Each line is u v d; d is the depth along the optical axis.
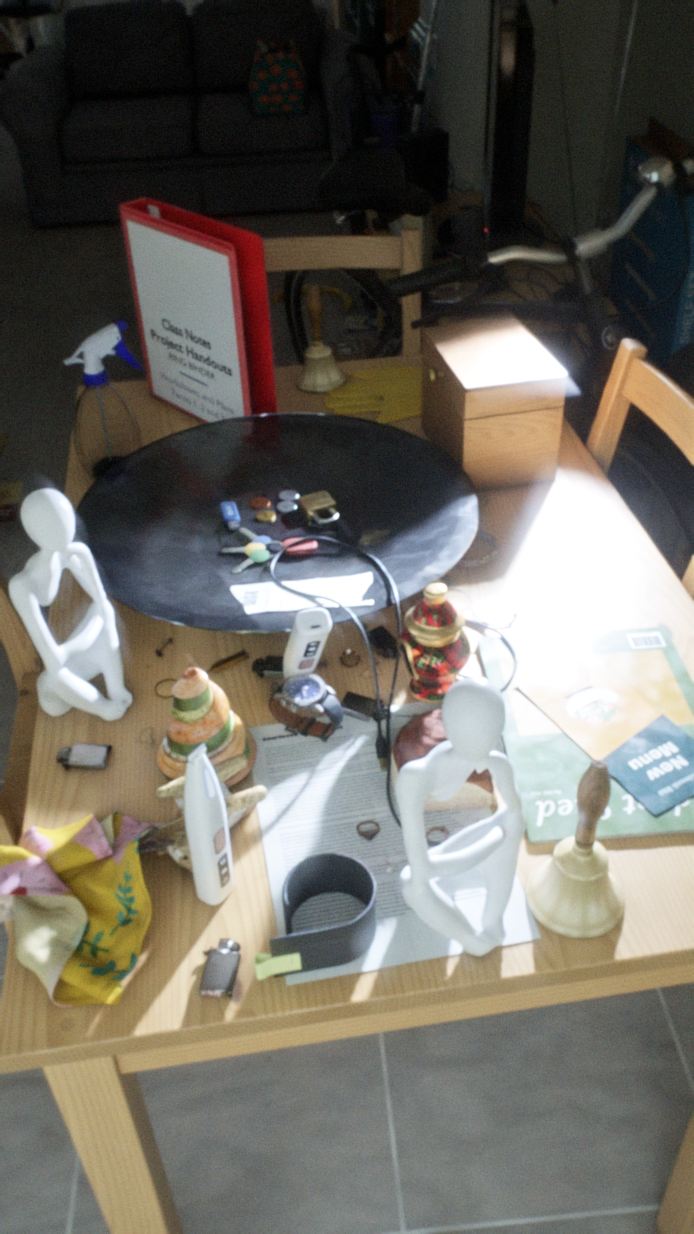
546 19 3.405
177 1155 1.444
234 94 4.888
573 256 1.583
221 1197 1.399
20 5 7.323
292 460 1.390
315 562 1.225
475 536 1.314
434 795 0.770
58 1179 1.424
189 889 0.896
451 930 0.811
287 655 1.005
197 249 1.394
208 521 1.303
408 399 1.610
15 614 1.515
